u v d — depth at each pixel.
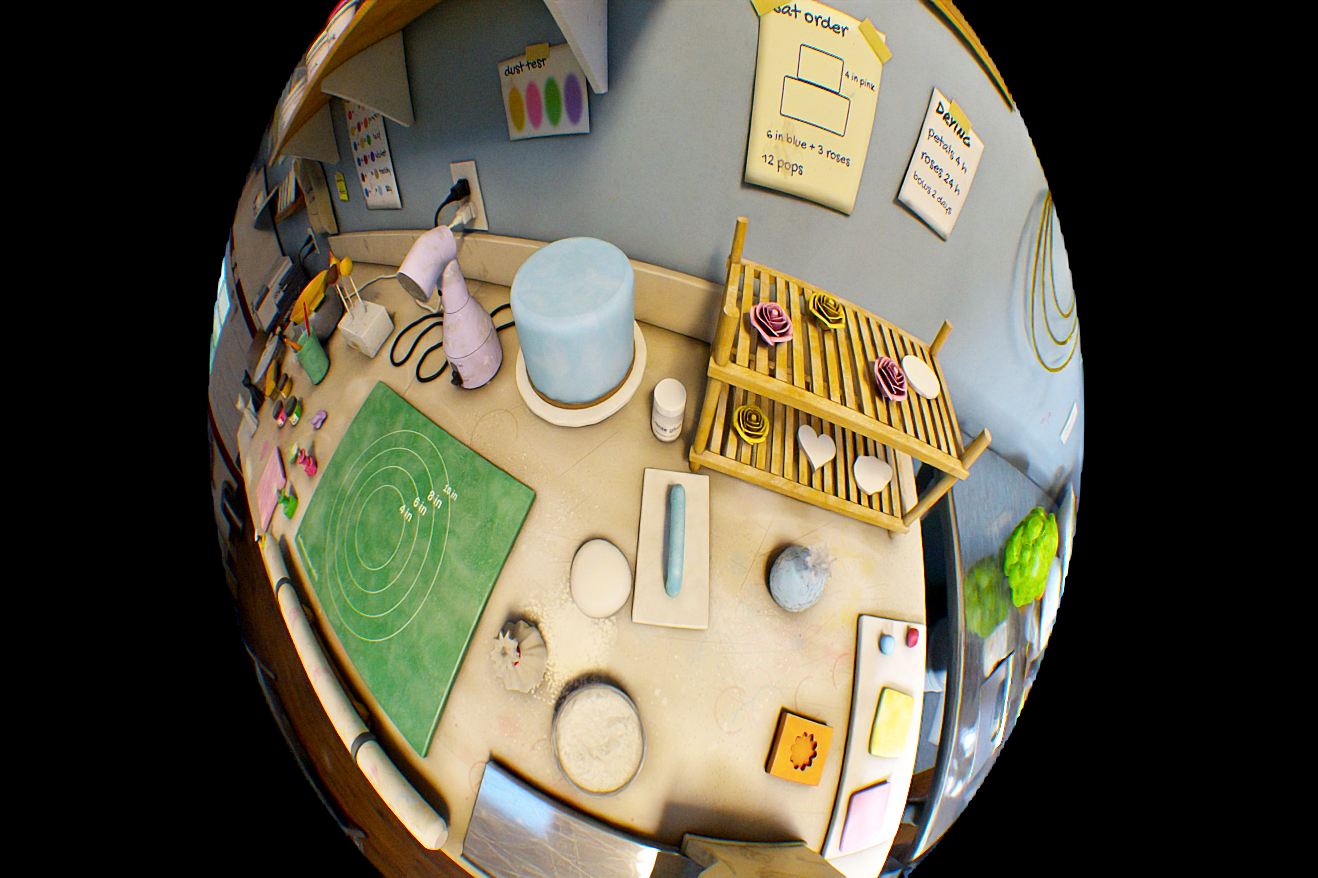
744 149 0.329
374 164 0.466
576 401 0.382
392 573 0.296
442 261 0.327
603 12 0.251
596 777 0.214
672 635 0.305
